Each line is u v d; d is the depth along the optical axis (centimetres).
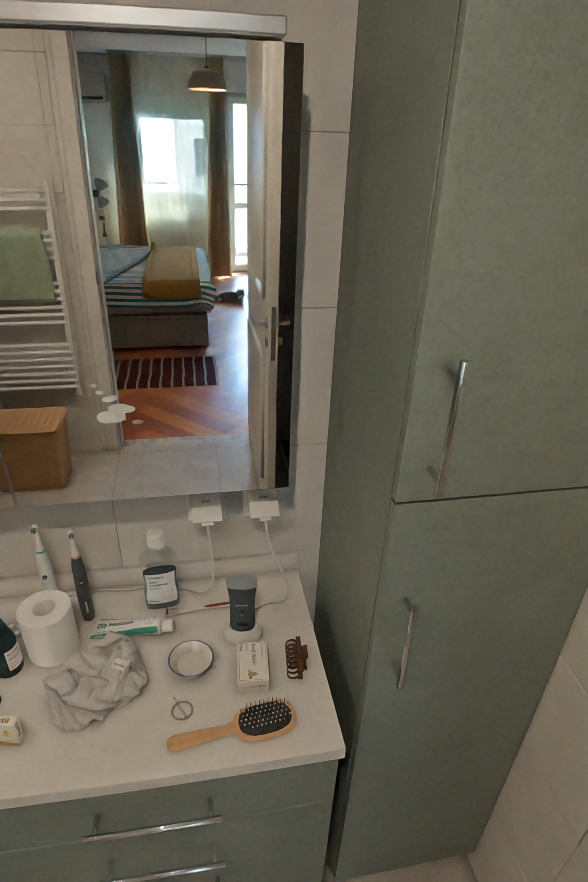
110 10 64.1
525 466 82.8
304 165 93.2
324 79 87.4
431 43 60.0
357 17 83.7
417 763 119.8
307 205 96.6
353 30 84.7
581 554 95.3
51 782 89.2
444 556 89.0
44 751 93.7
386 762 117.1
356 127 87.9
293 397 114.7
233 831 106.4
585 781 103.8
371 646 97.7
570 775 108.3
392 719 109.3
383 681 102.5
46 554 112.0
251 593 110.3
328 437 120.0
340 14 83.3
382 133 76.8
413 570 89.2
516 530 89.2
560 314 71.1
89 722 97.1
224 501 118.9
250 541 131.3
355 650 108.1
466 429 77.3
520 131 58.9
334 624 124.9
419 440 76.7
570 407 78.9
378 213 80.6
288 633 119.0
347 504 107.7
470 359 71.9
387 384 81.4
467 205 61.9
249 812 103.9
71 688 100.8
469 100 56.5
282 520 130.0
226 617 122.2
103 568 127.0
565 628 105.3
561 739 110.8
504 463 81.7
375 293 84.2
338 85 88.2
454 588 93.3
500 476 82.8
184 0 78.9
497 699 113.1
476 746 121.0
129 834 92.6
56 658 108.1
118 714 100.6
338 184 95.8
